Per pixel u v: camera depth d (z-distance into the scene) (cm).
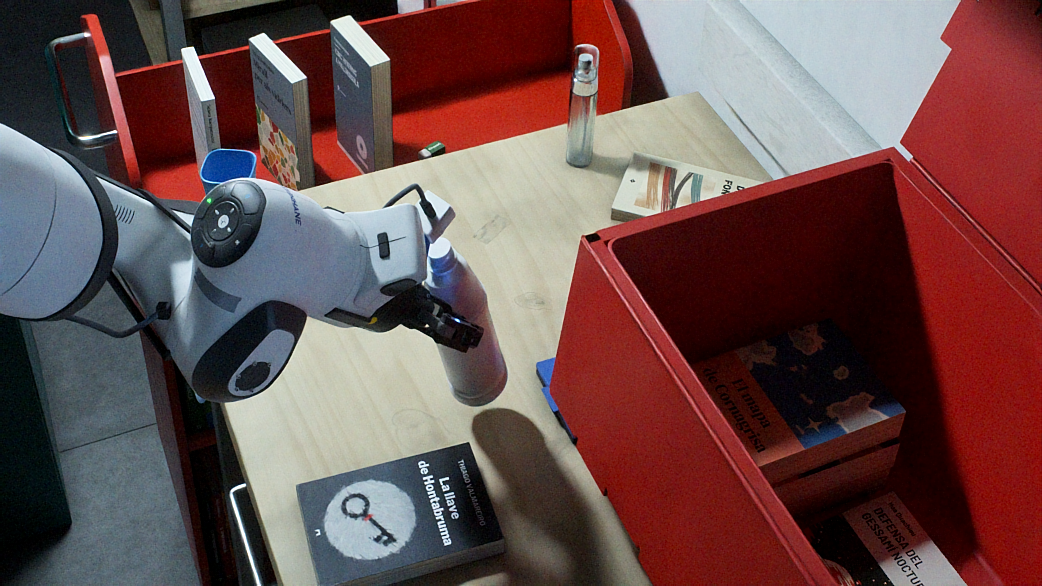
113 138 172.7
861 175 135.6
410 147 196.9
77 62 354.1
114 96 172.3
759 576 103.8
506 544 132.1
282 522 132.8
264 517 133.1
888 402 133.2
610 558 131.4
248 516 193.3
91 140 171.6
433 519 131.1
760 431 129.6
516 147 179.7
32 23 366.9
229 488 188.3
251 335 107.3
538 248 164.8
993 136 127.9
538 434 142.7
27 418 225.1
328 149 195.7
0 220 84.5
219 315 106.4
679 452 113.0
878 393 134.1
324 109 199.3
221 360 107.4
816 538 131.1
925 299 134.6
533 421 144.1
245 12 315.0
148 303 112.2
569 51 212.2
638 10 204.9
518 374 149.0
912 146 136.2
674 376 112.0
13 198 85.1
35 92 343.4
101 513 247.5
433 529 130.2
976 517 132.6
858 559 129.5
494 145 179.8
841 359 137.3
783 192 131.9
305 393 145.5
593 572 130.1
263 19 312.7
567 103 207.0
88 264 91.7
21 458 229.5
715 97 188.1
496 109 204.9
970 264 127.7
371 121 182.4
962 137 131.0
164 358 111.0
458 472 135.5
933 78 142.5
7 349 215.4
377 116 182.2
